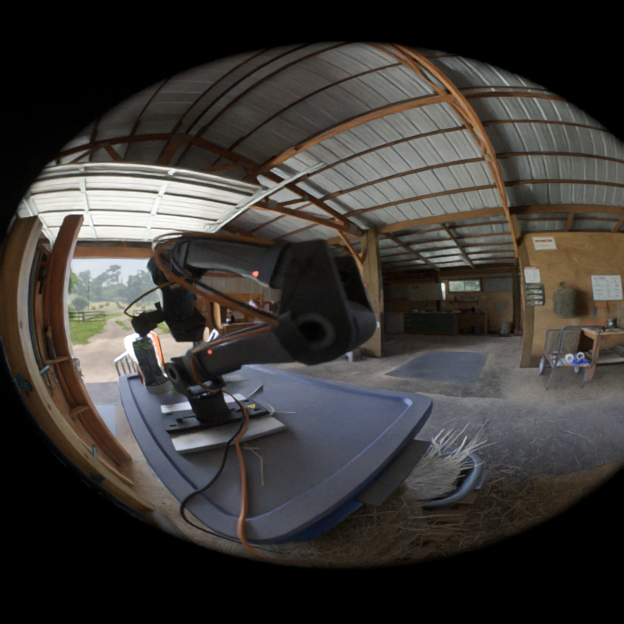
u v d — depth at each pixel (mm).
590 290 1723
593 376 1343
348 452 223
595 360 1288
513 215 2337
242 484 126
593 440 402
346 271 222
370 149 1918
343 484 142
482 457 800
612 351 1275
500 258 4960
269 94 855
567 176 1238
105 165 533
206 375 234
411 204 3121
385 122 1397
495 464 681
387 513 220
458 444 1034
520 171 1623
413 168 2232
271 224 4295
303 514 83
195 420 248
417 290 6806
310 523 69
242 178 2633
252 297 4589
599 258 1550
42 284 283
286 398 427
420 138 1592
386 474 178
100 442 349
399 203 3042
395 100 972
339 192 2942
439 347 4482
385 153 2000
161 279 271
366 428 295
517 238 2376
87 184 607
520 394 1607
